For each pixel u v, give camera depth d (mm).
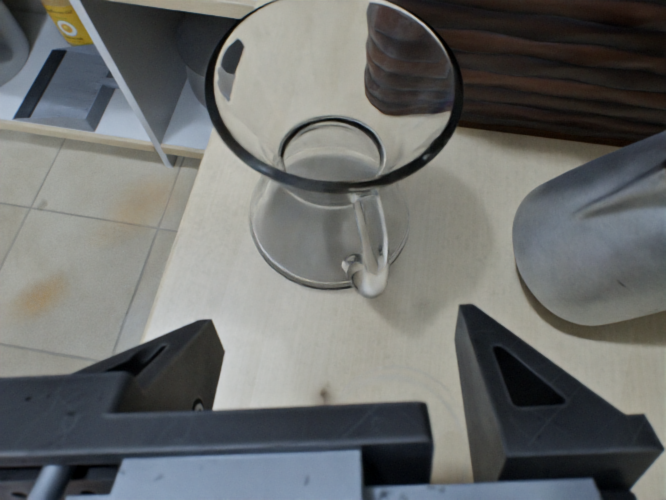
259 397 202
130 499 66
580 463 90
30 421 76
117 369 101
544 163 259
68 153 1143
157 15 933
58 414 76
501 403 97
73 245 1041
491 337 113
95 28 740
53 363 933
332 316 218
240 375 205
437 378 208
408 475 75
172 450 69
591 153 263
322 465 68
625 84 217
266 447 69
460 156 259
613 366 213
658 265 155
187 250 229
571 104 237
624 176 162
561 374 102
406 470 74
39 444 72
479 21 195
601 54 203
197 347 116
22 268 1014
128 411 81
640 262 158
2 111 1067
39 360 934
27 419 76
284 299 221
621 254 162
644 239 154
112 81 1046
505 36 200
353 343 213
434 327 217
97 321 972
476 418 111
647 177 147
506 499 67
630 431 90
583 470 92
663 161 144
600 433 90
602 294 175
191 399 110
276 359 209
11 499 83
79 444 72
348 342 213
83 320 971
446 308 222
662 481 193
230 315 216
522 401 112
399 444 68
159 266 1028
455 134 265
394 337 215
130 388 82
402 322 218
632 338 219
